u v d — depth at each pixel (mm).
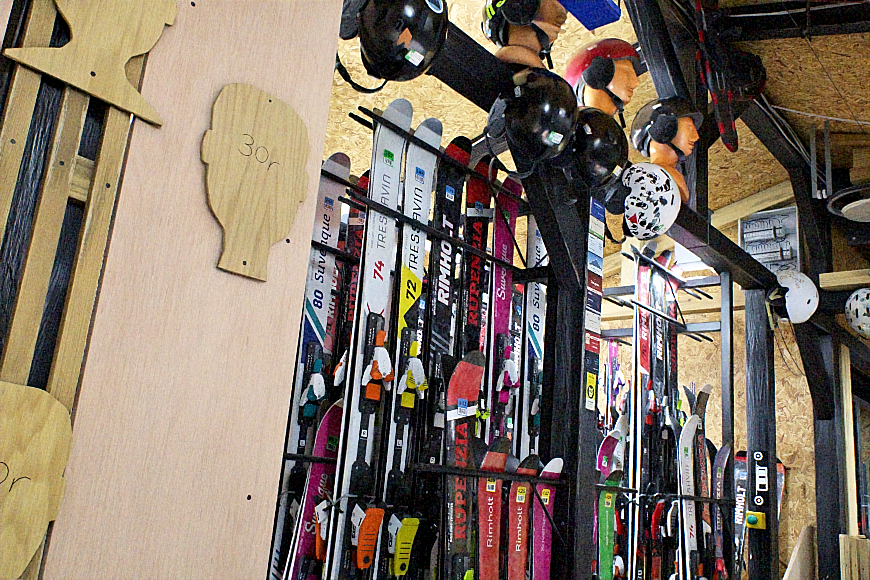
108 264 1153
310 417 2283
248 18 1398
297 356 2329
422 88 3542
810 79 3552
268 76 1420
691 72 3165
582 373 2223
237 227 1320
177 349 1225
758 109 3724
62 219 1108
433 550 1958
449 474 1825
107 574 1106
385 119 2054
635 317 3133
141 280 1190
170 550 1183
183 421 1221
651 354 3215
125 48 1195
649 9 2872
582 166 2134
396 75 1641
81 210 1173
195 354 1249
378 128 2063
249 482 1302
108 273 1151
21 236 1077
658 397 3155
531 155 1983
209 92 1319
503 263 2401
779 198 4718
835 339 4351
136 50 1209
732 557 3056
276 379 1366
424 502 2019
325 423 2102
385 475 1939
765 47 3383
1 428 1008
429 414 2082
